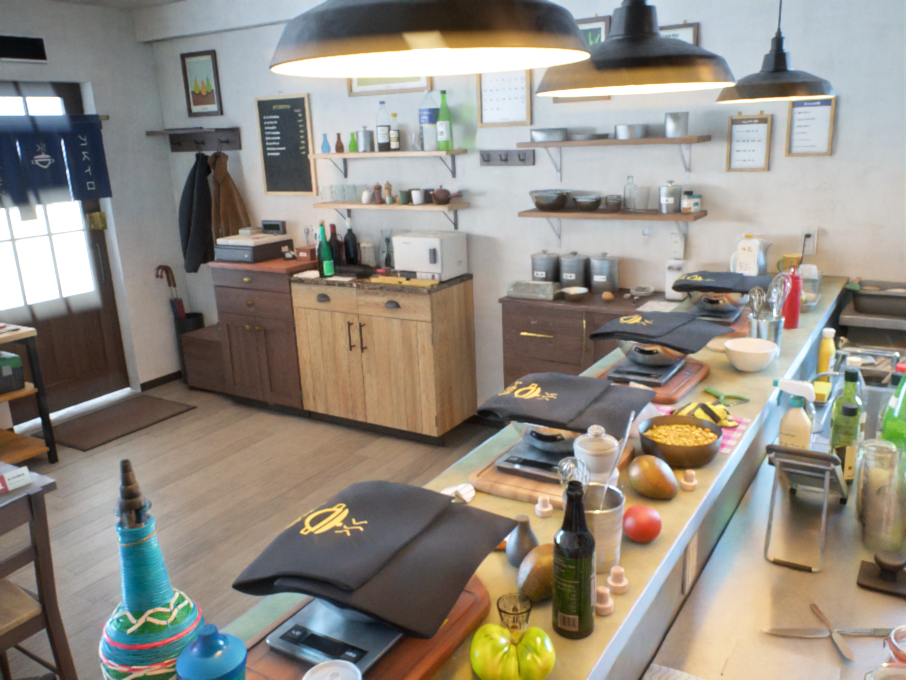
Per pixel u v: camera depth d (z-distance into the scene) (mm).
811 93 2010
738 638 1237
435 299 3991
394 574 984
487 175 4080
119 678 868
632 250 3760
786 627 1380
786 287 2285
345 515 1137
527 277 4106
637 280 3785
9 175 4418
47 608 2166
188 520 3545
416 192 4119
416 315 4023
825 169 3229
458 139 4119
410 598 942
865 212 3191
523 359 3742
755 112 3316
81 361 5135
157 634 871
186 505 3690
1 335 3942
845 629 1357
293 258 4687
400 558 1018
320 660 978
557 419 1458
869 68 3059
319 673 774
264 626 1120
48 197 4599
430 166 4254
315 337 4454
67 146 4680
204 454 4276
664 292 3693
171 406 5043
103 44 4884
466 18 615
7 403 4616
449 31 610
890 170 3107
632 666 1221
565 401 1570
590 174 3777
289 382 4677
